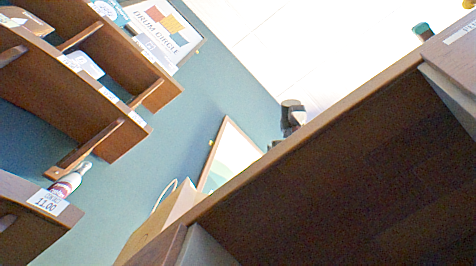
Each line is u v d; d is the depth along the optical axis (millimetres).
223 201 465
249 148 1752
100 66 1237
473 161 447
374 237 488
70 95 943
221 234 483
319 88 2610
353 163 448
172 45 1782
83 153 920
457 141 437
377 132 433
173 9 2104
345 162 447
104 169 1002
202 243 463
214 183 1339
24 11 1018
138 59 1231
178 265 423
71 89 937
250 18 2413
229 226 479
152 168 1140
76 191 917
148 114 1291
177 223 501
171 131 1337
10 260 708
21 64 911
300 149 440
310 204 469
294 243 490
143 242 744
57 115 961
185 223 483
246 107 2069
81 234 879
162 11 1955
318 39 2474
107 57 1226
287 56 2517
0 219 672
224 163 1480
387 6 2398
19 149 893
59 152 943
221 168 1439
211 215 472
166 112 1387
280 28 2442
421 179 456
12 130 909
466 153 443
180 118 1439
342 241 490
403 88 412
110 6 1330
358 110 422
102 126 977
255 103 2231
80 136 985
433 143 438
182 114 1469
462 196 464
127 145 999
